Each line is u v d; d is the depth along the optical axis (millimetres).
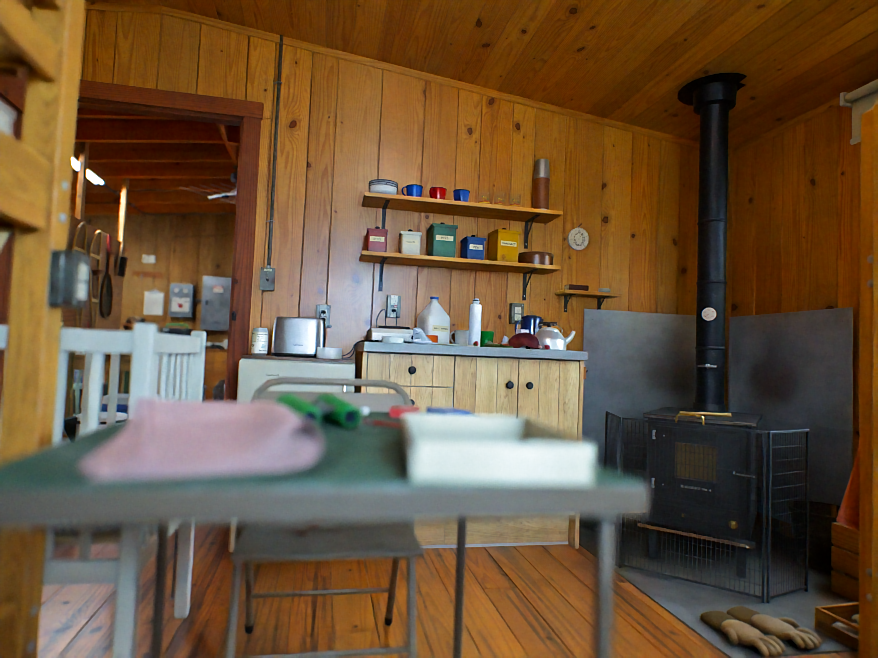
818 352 2634
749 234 3152
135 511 550
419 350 2336
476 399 2419
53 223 1116
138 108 2679
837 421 2520
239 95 2772
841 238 2587
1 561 1073
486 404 2427
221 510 566
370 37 2716
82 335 1194
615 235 3160
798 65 2441
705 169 2672
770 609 1930
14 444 1085
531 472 634
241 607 1795
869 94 2390
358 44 2792
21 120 2205
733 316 3243
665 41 2413
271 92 2804
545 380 2487
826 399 2580
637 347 3121
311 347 2462
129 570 1188
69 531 1229
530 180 3068
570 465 639
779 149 2970
